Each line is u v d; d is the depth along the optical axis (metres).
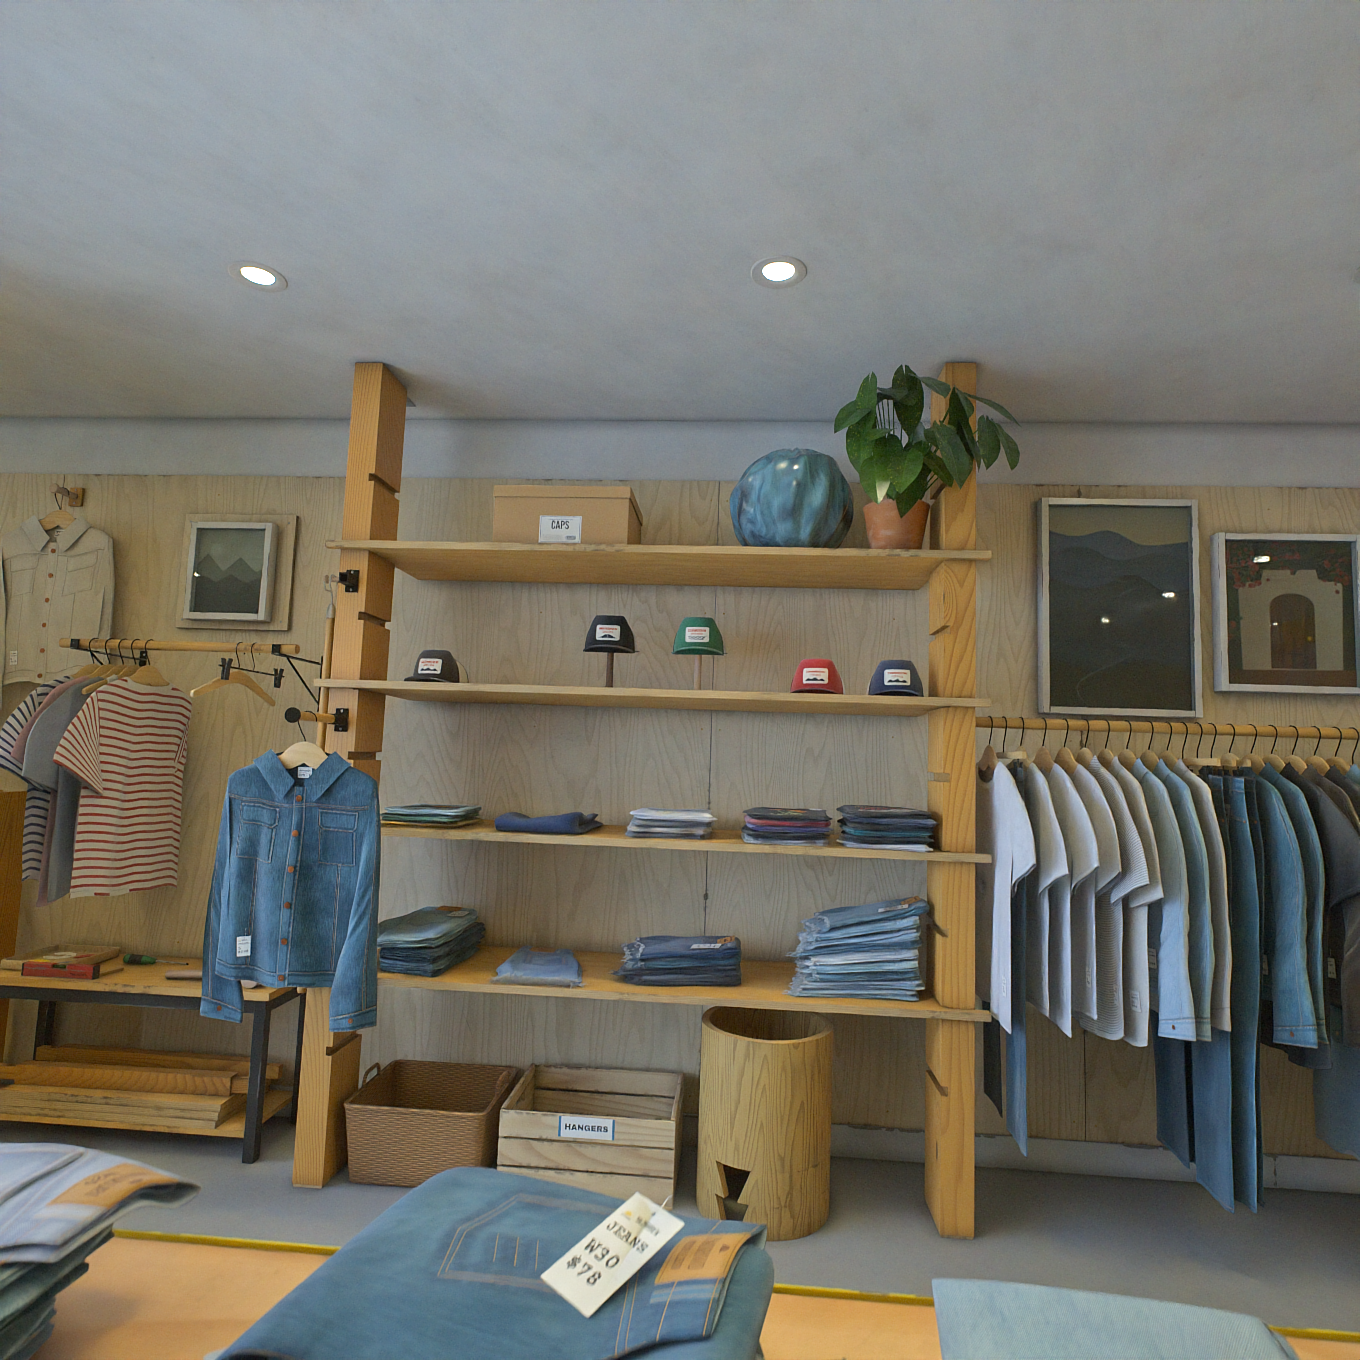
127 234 1.947
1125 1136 2.569
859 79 1.431
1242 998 2.102
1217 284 1.988
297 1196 2.269
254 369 2.626
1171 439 2.777
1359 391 2.504
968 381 2.400
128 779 2.578
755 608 2.815
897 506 2.287
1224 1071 2.095
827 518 2.439
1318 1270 2.098
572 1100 2.653
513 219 1.841
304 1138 2.327
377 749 2.582
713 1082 2.247
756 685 2.789
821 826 2.311
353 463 2.514
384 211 1.829
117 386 2.790
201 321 2.338
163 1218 2.142
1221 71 1.388
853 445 2.287
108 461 3.053
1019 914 2.194
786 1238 2.144
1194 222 1.768
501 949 2.715
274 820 2.214
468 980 2.334
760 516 2.435
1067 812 2.162
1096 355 2.346
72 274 2.124
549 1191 0.737
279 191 1.776
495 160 1.659
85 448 3.065
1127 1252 2.146
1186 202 1.708
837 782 2.738
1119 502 2.714
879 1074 2.639
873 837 2.292
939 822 2.322
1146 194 1.689
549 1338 0.554
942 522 2.390
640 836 2.363
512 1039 2.734
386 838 2.830
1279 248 1.845
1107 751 2.348
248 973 2.176
